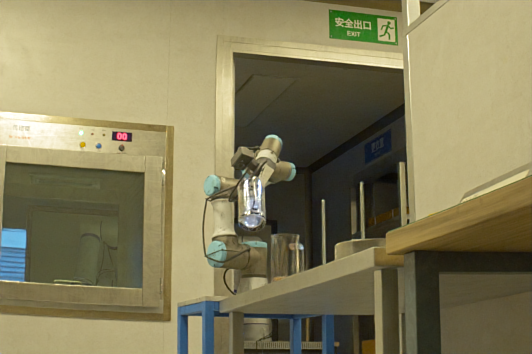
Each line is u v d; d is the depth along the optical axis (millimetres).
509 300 2655
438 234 1643
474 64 3000
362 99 6486
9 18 4229
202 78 4439
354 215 6217
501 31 2855
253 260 3288
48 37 4262
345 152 7683
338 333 7451
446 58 3190
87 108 4225
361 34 4764
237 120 6916
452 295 2565
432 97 3264
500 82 2834
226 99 4439
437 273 1786
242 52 4533
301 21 4685
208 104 4410
